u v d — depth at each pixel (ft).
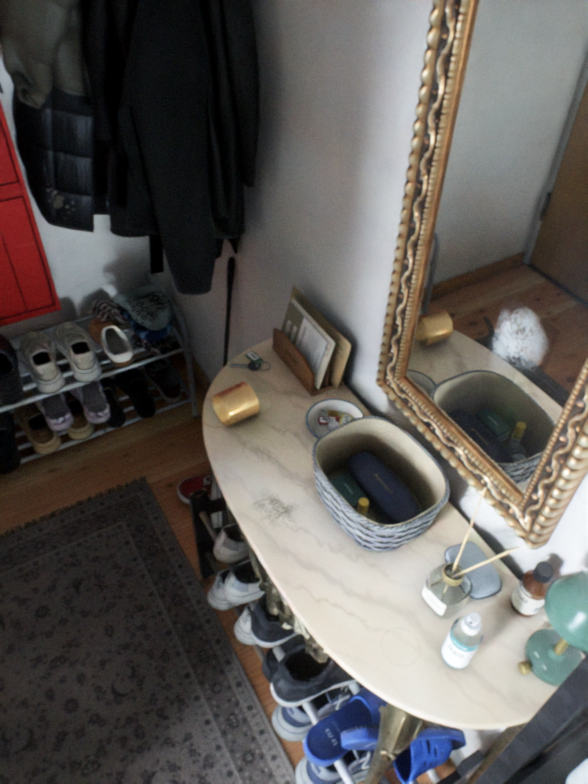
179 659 5.335
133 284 7.249
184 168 4.059
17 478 6.645
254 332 5.606
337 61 3.208
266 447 3.851
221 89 3.792
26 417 6.553
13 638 5.427
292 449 3.844
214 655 5.368
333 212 3.737
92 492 6.542
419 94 2.578
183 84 3.767
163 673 5.251
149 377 7.308
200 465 6.827
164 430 7.169
